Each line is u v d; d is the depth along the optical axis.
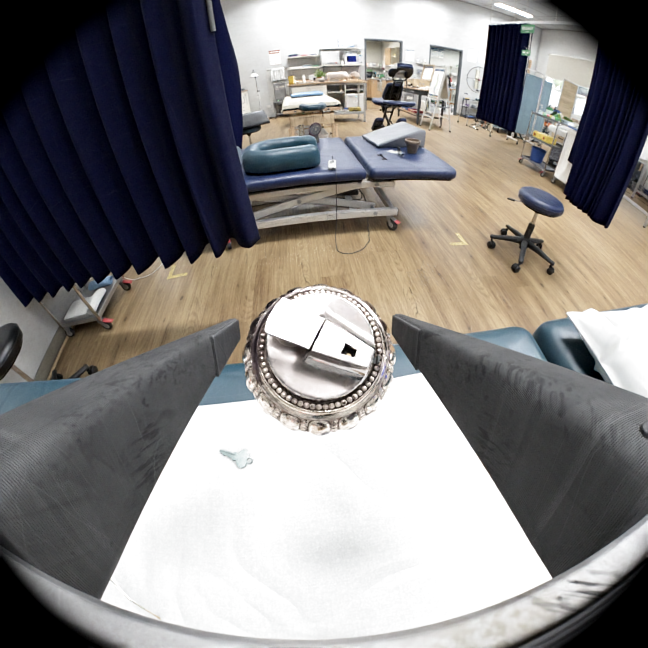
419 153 1.711
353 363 0.100
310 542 0.227
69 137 0.583
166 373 0.060
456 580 0.188
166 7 0.371
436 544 0.215
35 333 1.126
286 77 5.393
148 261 1.022
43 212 0.718
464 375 0.063
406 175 1.508
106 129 0.562
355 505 0.249
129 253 0.929
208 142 0.768
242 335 1.333
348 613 0.178
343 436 0.300
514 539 0.203
